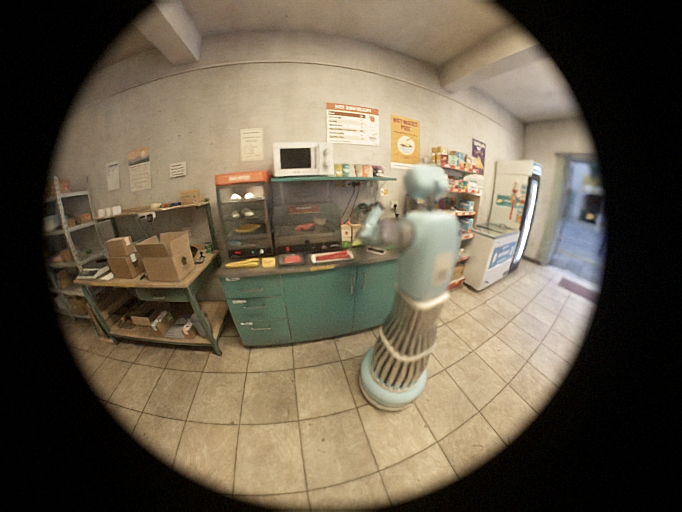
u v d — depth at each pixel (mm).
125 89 803
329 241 1269
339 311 1258
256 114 1244
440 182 572
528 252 2257
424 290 577
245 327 1126
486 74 985
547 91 934
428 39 1003
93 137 821
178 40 656
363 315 1331
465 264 1941
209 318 1323
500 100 1612
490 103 1679
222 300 1621
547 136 1582
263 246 1186
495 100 1665
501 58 715
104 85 698
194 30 747
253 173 1029
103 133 857
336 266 1109
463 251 1807
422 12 720
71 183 830
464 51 1004
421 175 575
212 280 1561
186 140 1157
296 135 1372
